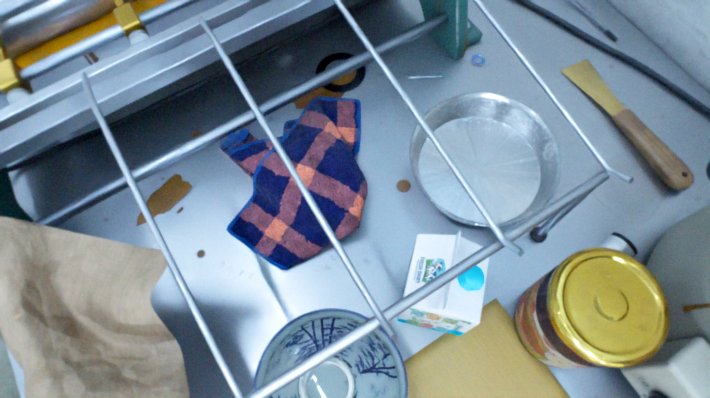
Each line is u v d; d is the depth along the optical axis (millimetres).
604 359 290
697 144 473
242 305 423
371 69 526
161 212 463
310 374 322
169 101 515
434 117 461
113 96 407
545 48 530
